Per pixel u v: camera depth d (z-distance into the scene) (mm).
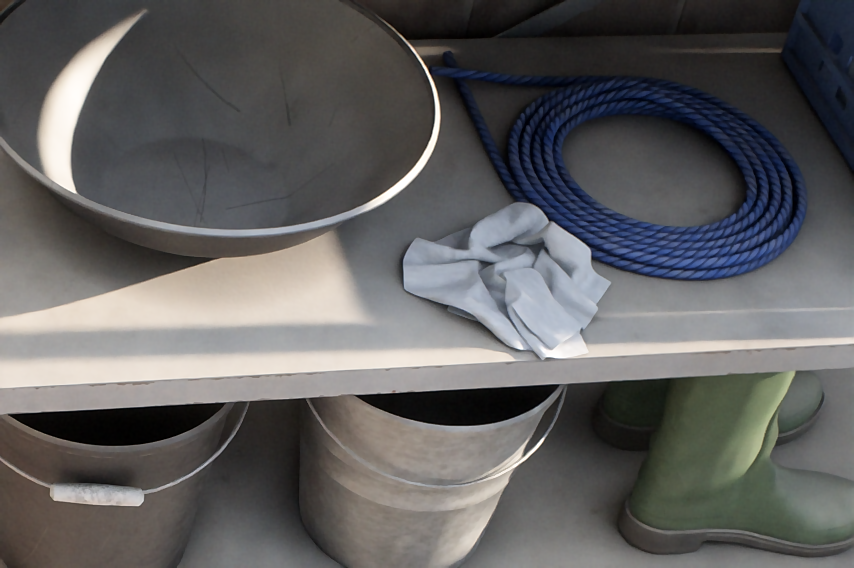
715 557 2193
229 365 1689
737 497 2146
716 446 2061
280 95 1888
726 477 2103
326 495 2064
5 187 1819
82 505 1913
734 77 2060
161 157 1869
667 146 1966
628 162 1942
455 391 2184
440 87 1995
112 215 1613
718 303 1810
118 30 1876
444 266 1781
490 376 1739
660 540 2167
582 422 2317
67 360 1673
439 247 1791
